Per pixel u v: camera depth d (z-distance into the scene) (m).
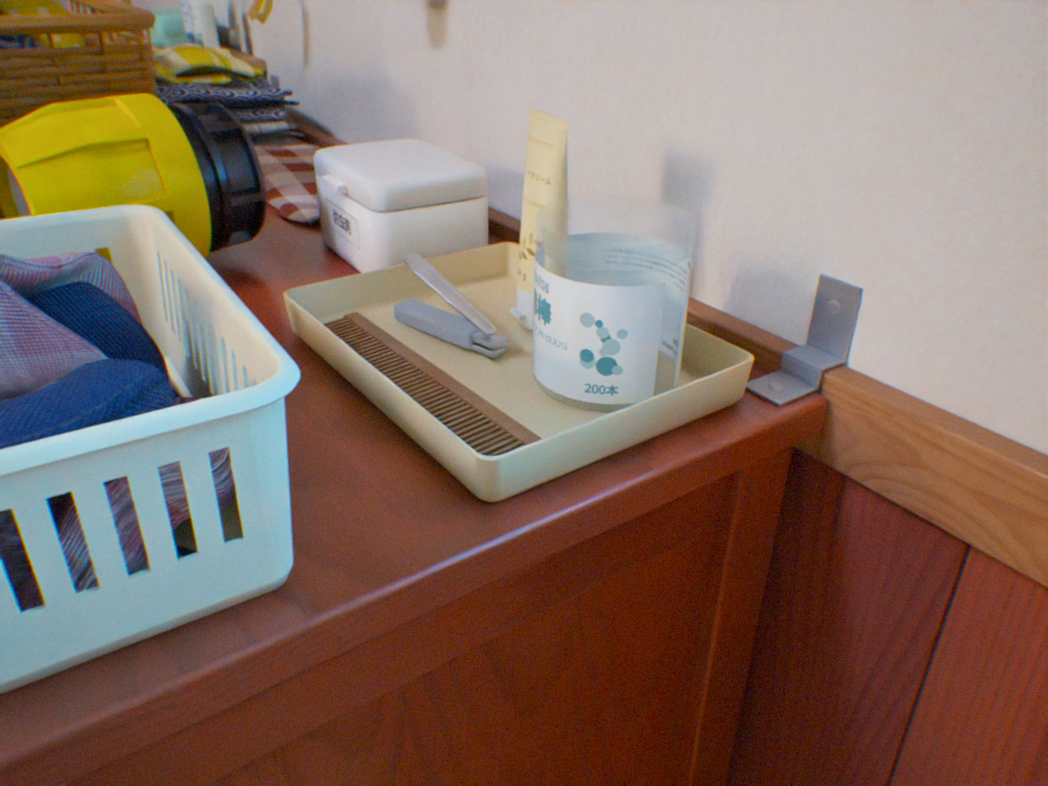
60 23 0.553
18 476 0.213
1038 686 0.375
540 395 0.406
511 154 0.622
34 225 0.377
